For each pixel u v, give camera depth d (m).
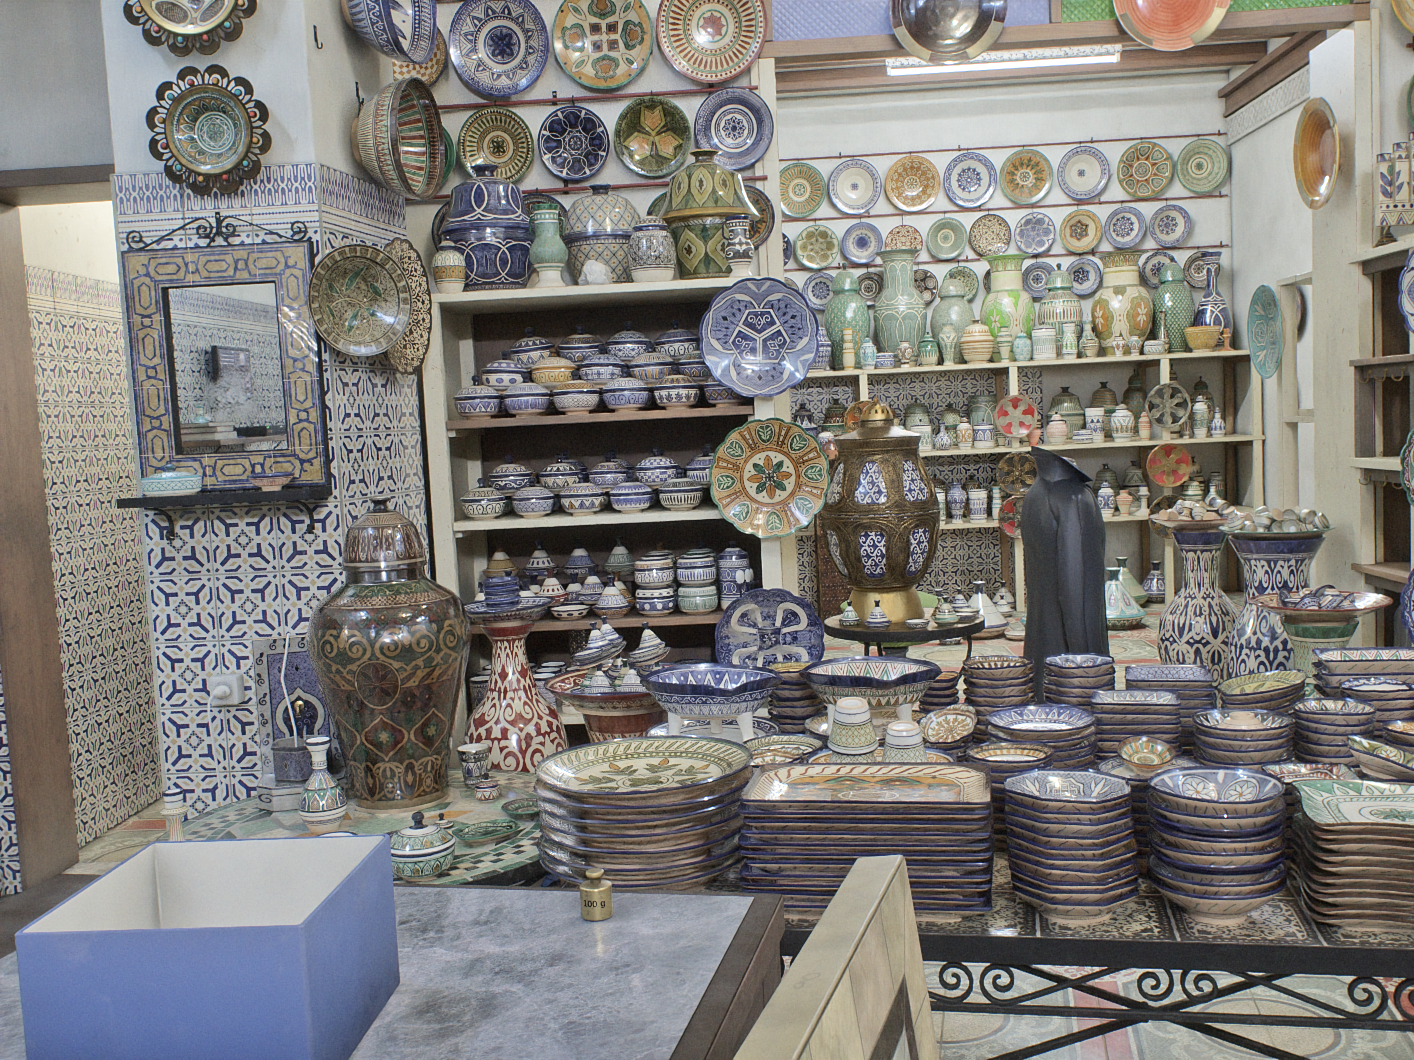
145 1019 0.729
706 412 3.424
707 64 3.720
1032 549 4.930
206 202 2.976
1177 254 8.901
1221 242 8.877
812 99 8.917
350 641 2.567
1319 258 3.961
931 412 9.055
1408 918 1.496
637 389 3.447
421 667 2.599
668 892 1.036
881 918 0.743
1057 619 4.840
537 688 3.248
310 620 2.656
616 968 0.893
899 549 3.402
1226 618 4.327
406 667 2.584
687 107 3.771
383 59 3.327
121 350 4.936
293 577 3.041
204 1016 0.727
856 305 8.637
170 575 3.053
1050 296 8.638
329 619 2.596
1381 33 3.673
